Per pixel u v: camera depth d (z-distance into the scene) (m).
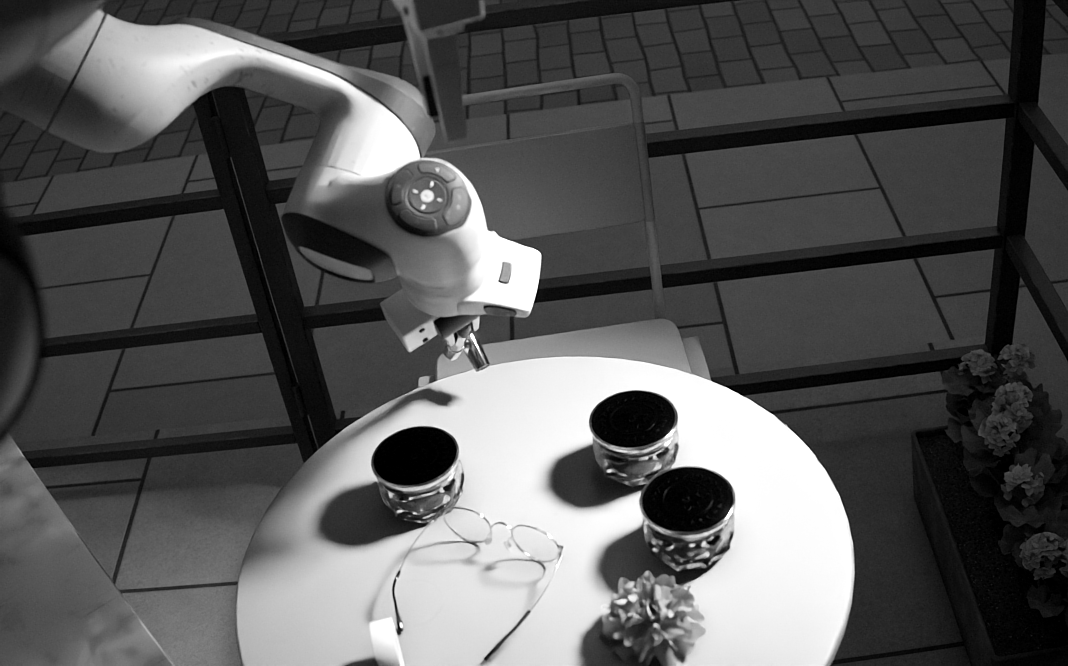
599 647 1.113
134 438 2.599
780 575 1.153
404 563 1.225
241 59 1.071
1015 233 2.089
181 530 2.359
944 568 1.993
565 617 1.146
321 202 1.079
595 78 1.815
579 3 1.845
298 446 2.334
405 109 1.121
